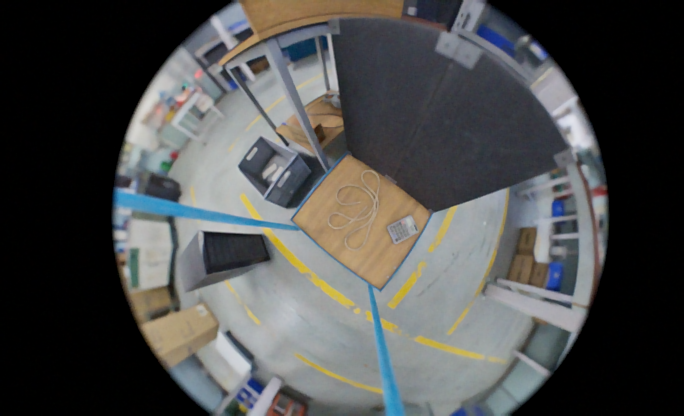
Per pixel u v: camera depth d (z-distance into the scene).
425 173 0.397
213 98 1.128
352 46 0.123
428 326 0.628
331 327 0.637
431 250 0.729
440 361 0.536
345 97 0.291
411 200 0.613
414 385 0.478
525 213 0.774
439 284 0.687
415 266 0.713
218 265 0.301
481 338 0.549
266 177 0.788
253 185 0.553
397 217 0.598
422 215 0.600
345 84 0.241
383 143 0.409
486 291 0.620
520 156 0.107
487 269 0.688
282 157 0.827
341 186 0.624
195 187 0.832
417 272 0.706
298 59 1.091
